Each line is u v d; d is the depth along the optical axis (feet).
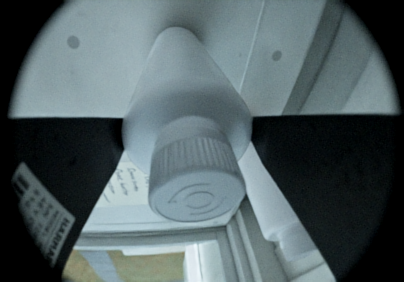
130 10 0.501
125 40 0.555
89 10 0.474
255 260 1.618
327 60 1.139
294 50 0.666
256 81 0.732
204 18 0.552
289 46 0.653
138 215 1.267
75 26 0.493
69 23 0.482
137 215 1.265
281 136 0.165
